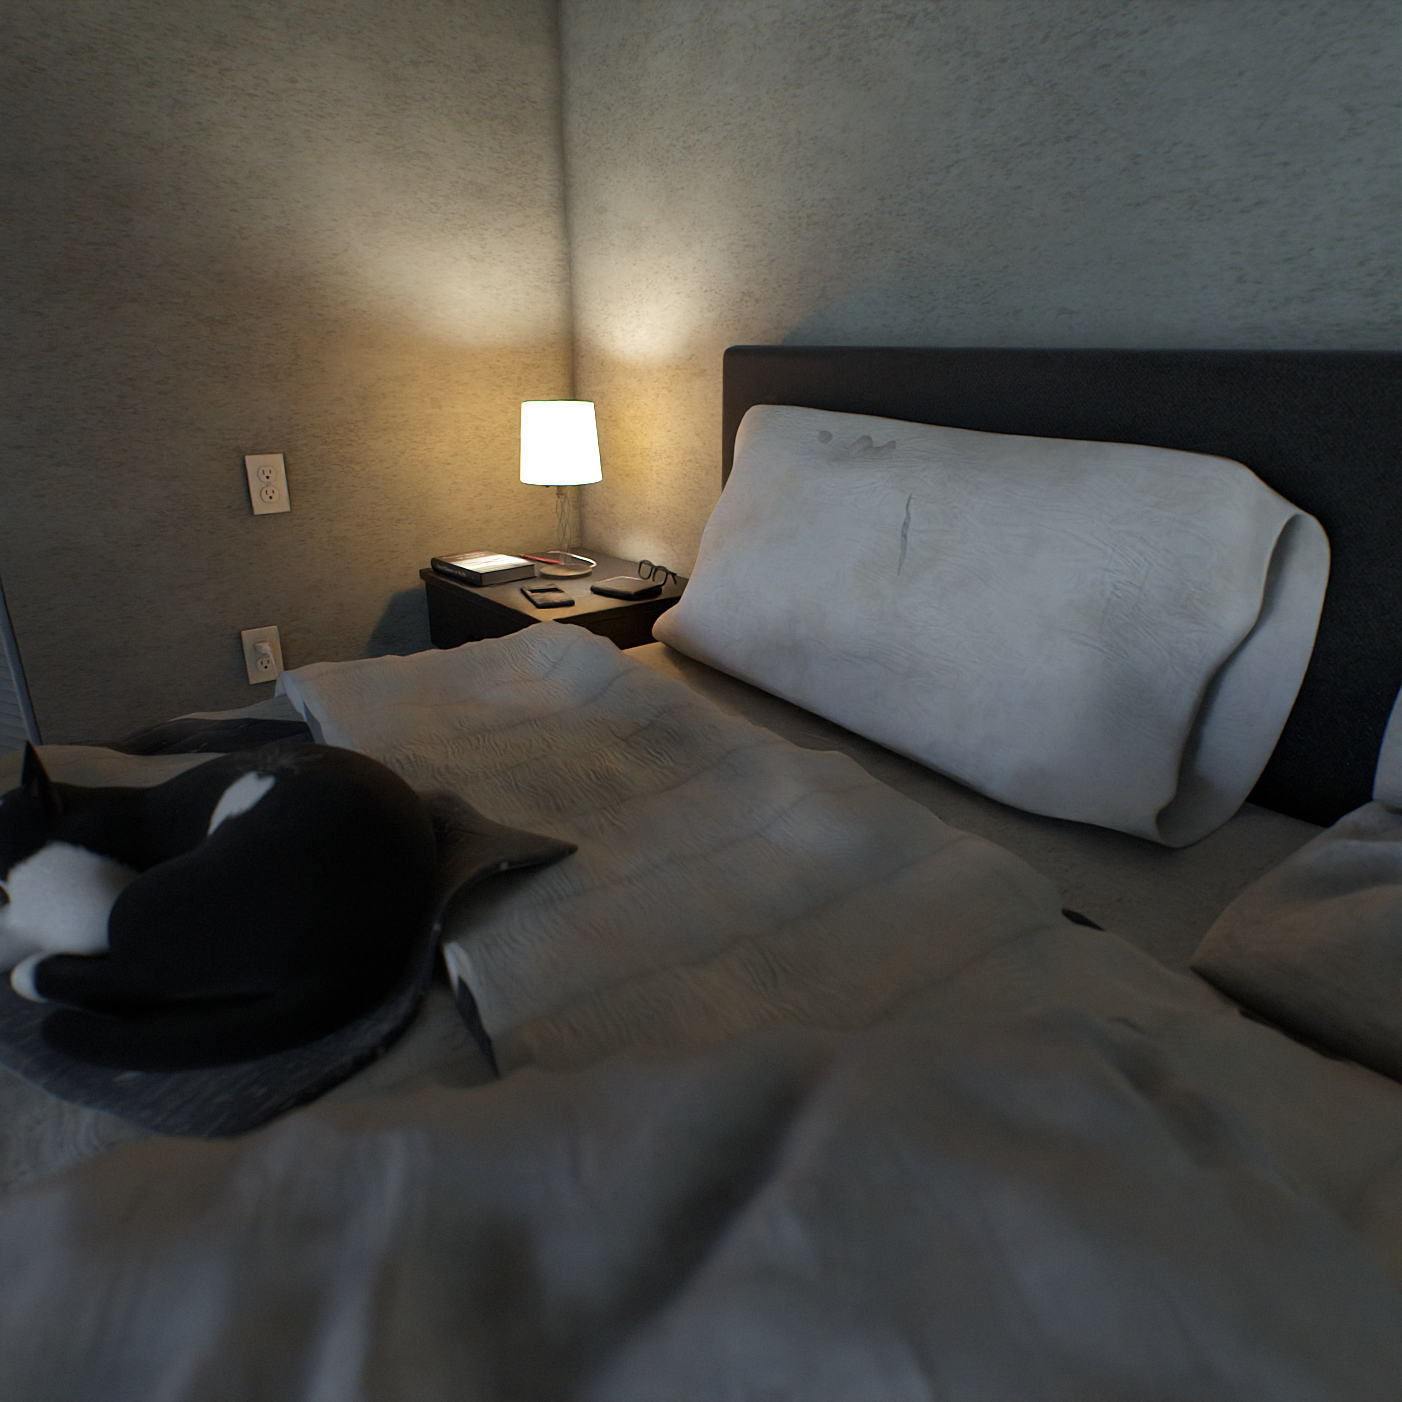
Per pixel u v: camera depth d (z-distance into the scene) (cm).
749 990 71.2
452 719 121.2
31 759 82.4
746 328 178.9
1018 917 78.3
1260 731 110.4
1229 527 106.7
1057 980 72.0
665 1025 66.2
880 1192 30.5
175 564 185.5
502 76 198.6
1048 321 132.8
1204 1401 24.5
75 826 78.1
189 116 167.9
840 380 151.6
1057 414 124.5
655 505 213.0
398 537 211.4
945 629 117.4
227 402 183.6
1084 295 128.1
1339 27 100.9
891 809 95.8
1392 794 80.4
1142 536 107.9
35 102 154.9
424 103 190.8
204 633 192.1
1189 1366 25.3
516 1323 27.0
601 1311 27.4
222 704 197.9
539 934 76.6
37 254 160.2
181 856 70.8
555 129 208.5
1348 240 104.3
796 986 72.1
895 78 143.1
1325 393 100.8
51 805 77.5
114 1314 27.0
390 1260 28.2
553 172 210.8
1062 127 125.5
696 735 112.3
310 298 187.6
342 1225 30.3
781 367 160.9
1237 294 113.8
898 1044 38.8
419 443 208.6
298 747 80.3
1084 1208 29.7
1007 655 112.4
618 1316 27.5
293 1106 62.1
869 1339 25.5
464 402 212.4
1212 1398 24.6
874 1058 37.6
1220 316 115.8
